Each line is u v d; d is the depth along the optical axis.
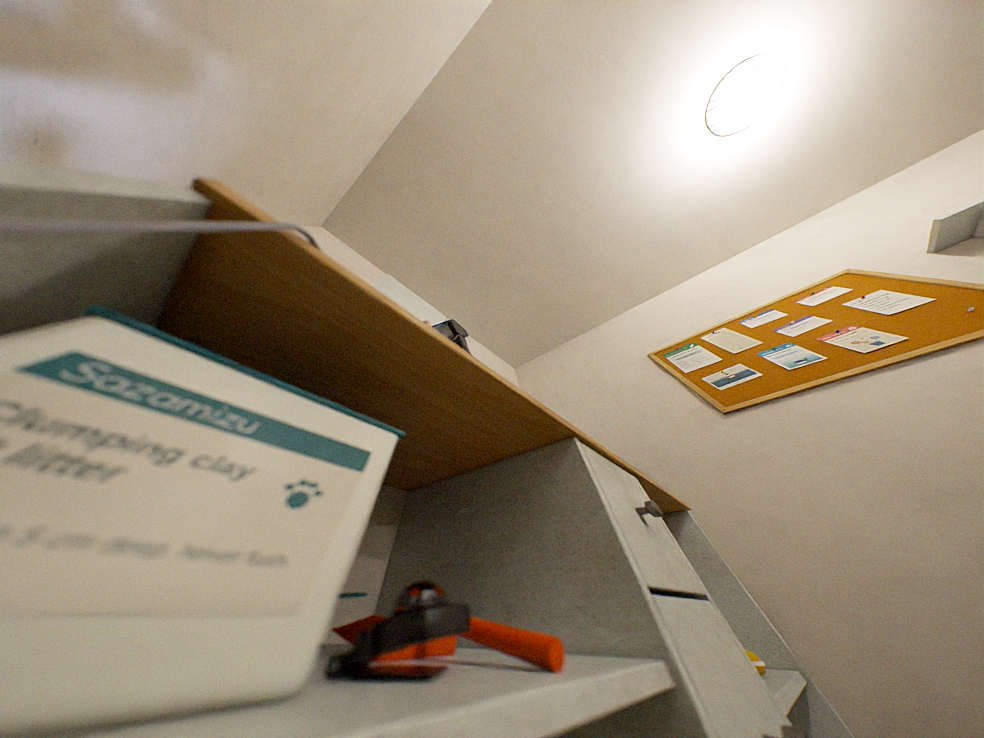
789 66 1.010
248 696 0.116
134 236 0.183
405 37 0.763
